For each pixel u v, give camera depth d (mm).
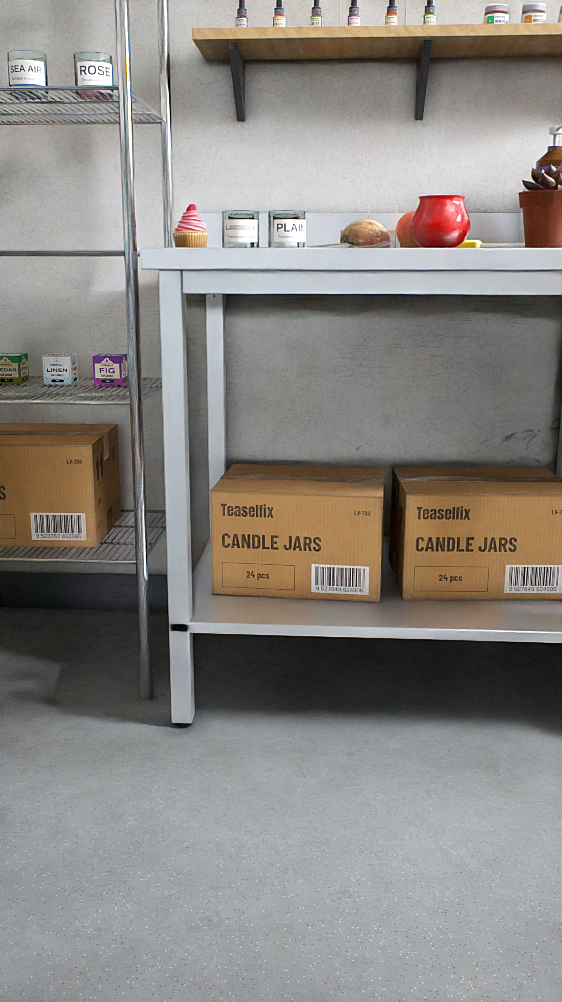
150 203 2169
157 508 2354
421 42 1907
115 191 2167
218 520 1847
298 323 2215
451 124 2083
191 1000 1133
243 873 1371
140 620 1877
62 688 1973
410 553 1839
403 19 2036
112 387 2041
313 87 2083
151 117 1978
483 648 2186
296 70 2076
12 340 2271
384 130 2096
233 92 2097
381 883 1350
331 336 2218
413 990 1150
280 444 2291
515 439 2250
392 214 2122
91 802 1552
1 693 1949
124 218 1683
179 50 2082
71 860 1400
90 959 1200
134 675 2037
